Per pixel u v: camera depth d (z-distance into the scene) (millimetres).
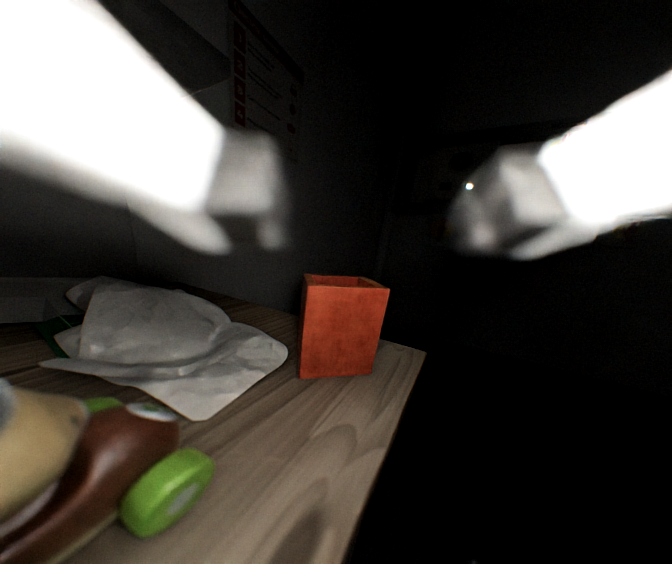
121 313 213
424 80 1250
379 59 1004
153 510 81
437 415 1094
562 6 1006
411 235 1533
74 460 85
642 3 906
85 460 84
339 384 195
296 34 628
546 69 1070
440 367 1567
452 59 1229
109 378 174
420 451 886
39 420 69
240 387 174
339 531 95
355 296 181
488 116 1208
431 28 1186
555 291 1230
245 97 554
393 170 1499
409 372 224
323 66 742
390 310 1728
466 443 945
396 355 258
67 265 385
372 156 1199
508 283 1326
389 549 591
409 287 1617
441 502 714
